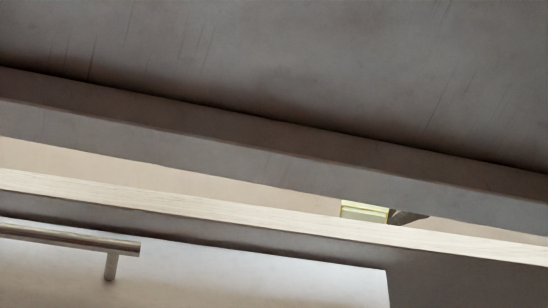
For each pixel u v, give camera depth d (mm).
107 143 725
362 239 887
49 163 3219
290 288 862
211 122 738
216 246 885
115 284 821
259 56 724
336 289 873
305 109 759
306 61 728
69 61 722
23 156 3196
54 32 705
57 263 823
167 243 866
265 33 711
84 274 821
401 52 725
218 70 732
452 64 733
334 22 706
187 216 859
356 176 754
